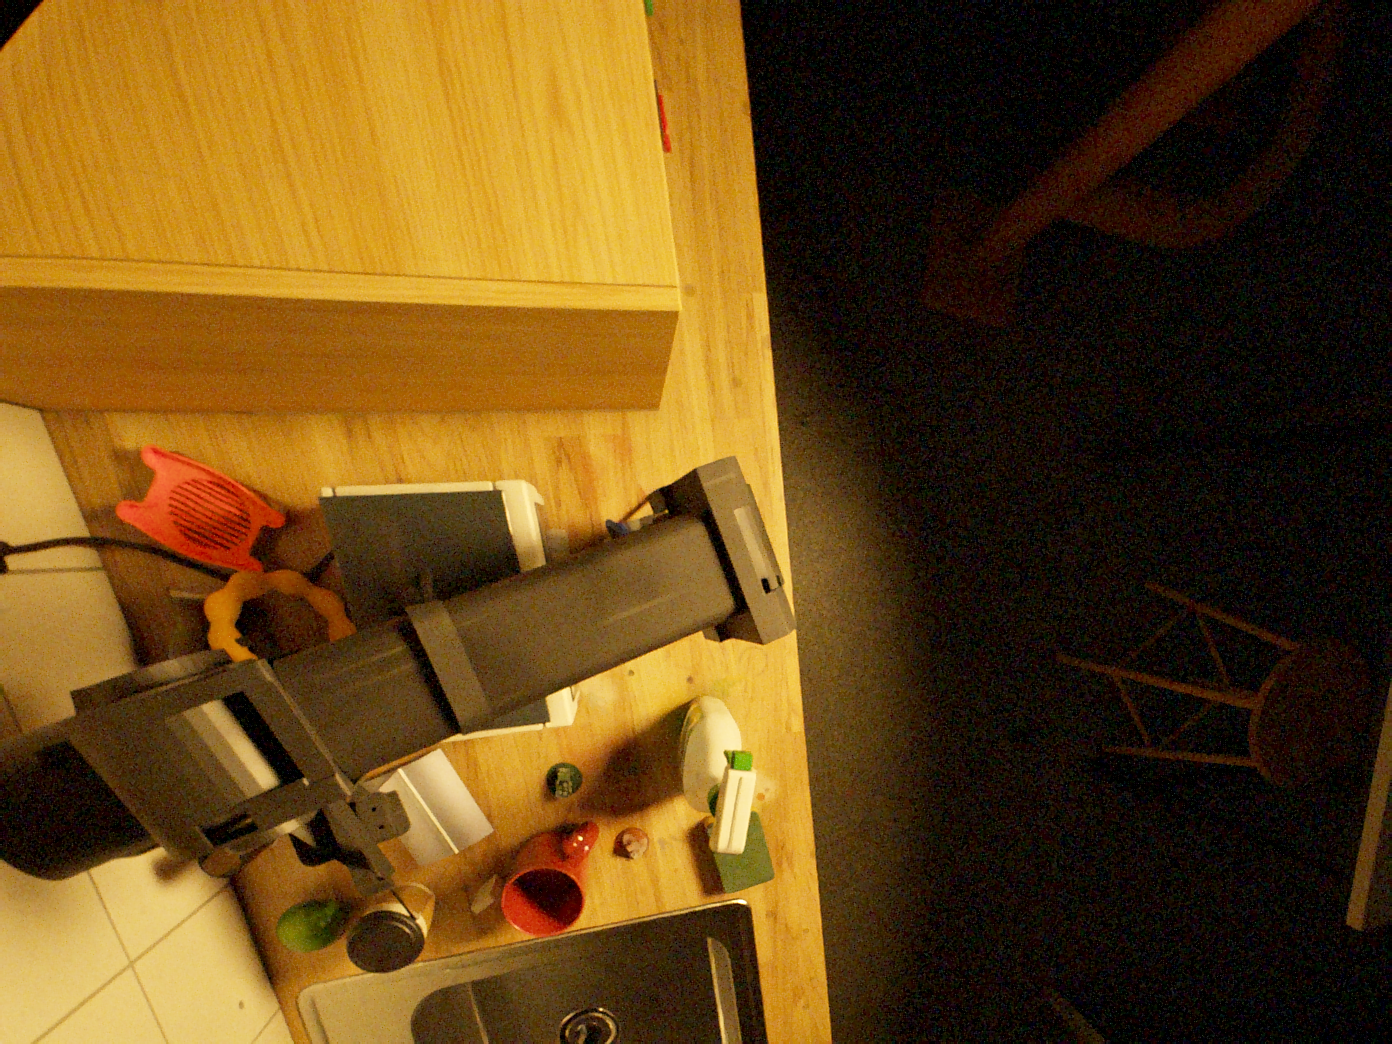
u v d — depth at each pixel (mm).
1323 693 1452
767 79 1395
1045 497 1822
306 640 676
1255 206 1361
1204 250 1763
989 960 2209
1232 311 1832
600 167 376
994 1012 2278
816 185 1470
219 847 265
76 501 601
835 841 1924
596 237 383
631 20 363
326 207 349
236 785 264
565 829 802
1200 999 2567
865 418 1632
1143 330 1774
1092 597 1949
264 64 330
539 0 351
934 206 1537
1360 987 2840
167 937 618
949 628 1846
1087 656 1998
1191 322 1806
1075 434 1798
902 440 1671
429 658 282
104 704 256
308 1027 775
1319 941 2678
